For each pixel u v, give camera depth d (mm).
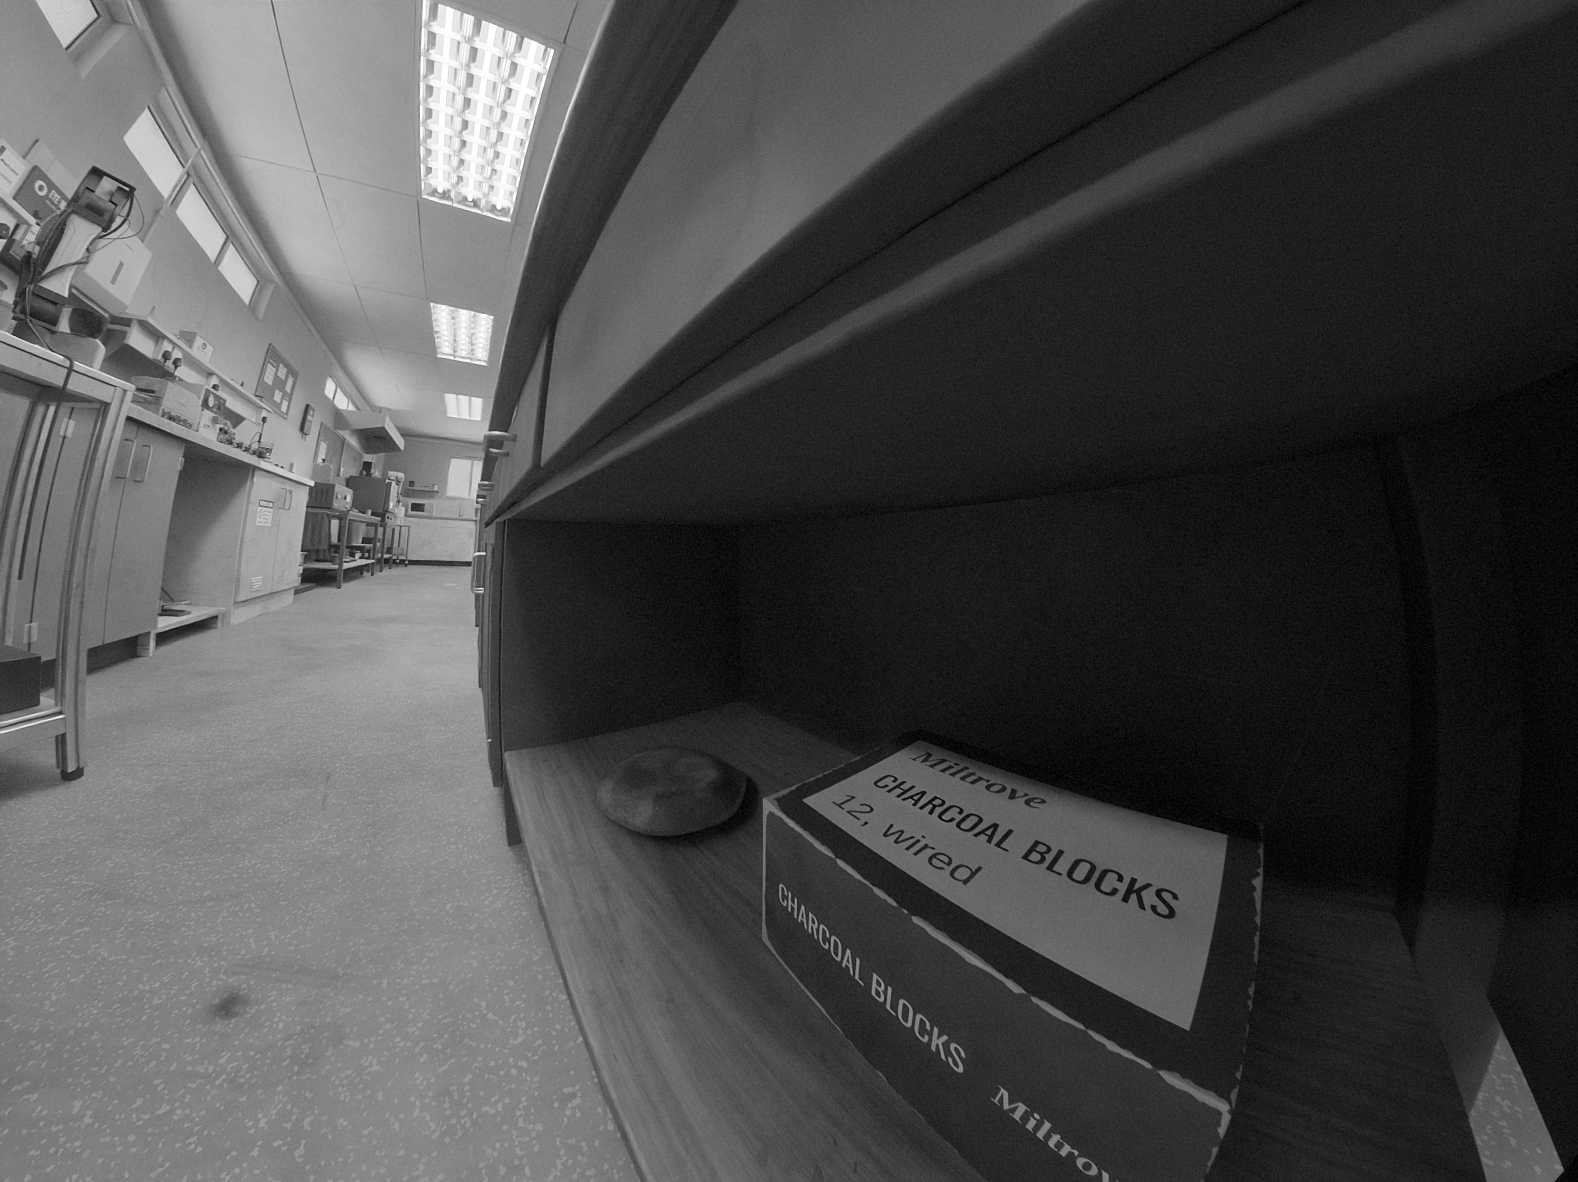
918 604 529
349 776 609
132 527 793
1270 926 117
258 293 2137
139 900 194
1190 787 228
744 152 79
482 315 3283
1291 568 204
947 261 52
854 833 227
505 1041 214
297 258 2167
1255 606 223
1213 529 263
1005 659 415
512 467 432
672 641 774
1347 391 71
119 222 805
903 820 233
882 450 154
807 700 673
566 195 194
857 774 303
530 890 429
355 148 1512
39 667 300
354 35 1023
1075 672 347
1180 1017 58
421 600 2839
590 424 166
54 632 481
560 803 439
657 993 195
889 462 180
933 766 298
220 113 1108
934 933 137
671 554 814
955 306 56
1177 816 160
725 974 212
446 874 429
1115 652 318
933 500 392
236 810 413
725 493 288
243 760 545
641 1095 121
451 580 4350
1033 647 391
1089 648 341
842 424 119
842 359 75
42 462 320
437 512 6898
